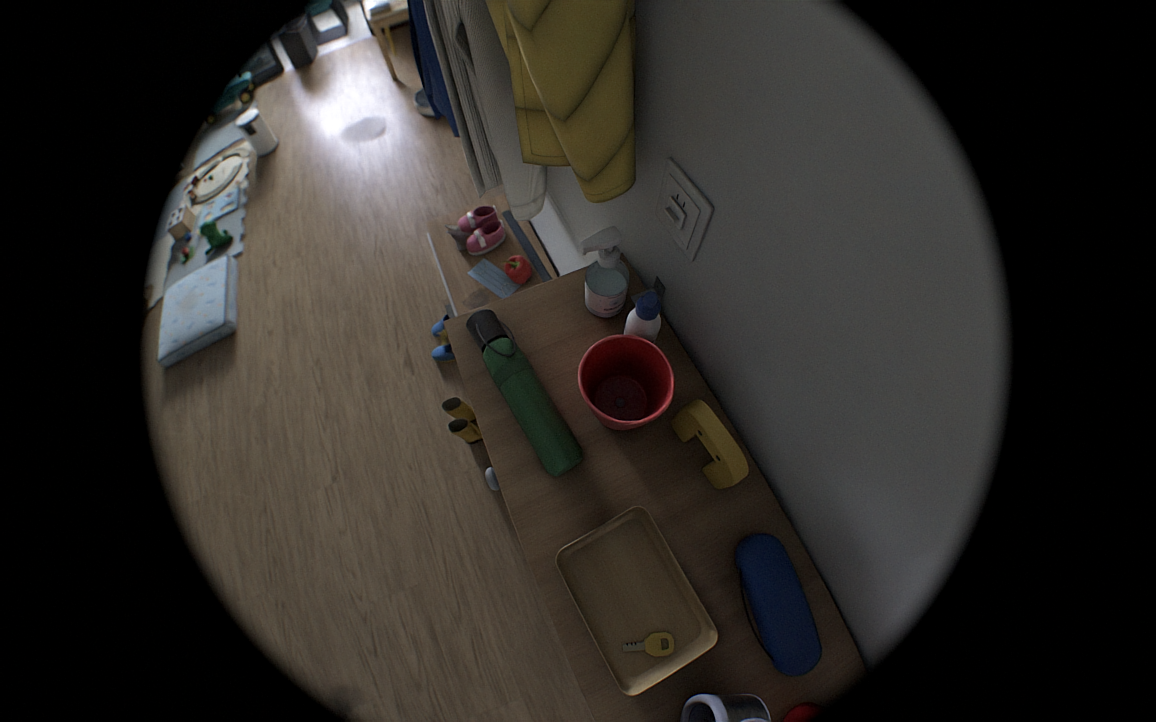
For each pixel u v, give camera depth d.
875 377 0.265
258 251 1.882
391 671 1.104
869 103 0.189
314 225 1.940
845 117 0.208
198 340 1.578
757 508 0.446
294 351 1.616
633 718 0.355
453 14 0.465
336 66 2.723
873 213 0.219
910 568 0.280
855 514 0.336
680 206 0.412
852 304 0.262
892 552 0.300
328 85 2.590
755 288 0.363
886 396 0.261
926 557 0.259
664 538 0.436
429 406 1.498
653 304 0.415
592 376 0.476
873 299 0.244
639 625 0.394
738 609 0.400
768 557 0.389
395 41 2.841
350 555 1.263
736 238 0.360
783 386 0.379
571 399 0.510
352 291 1.744
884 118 0.185
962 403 0.202
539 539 0.438
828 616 0.389
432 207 1.958
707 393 0.510
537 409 0.454
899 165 0.190
